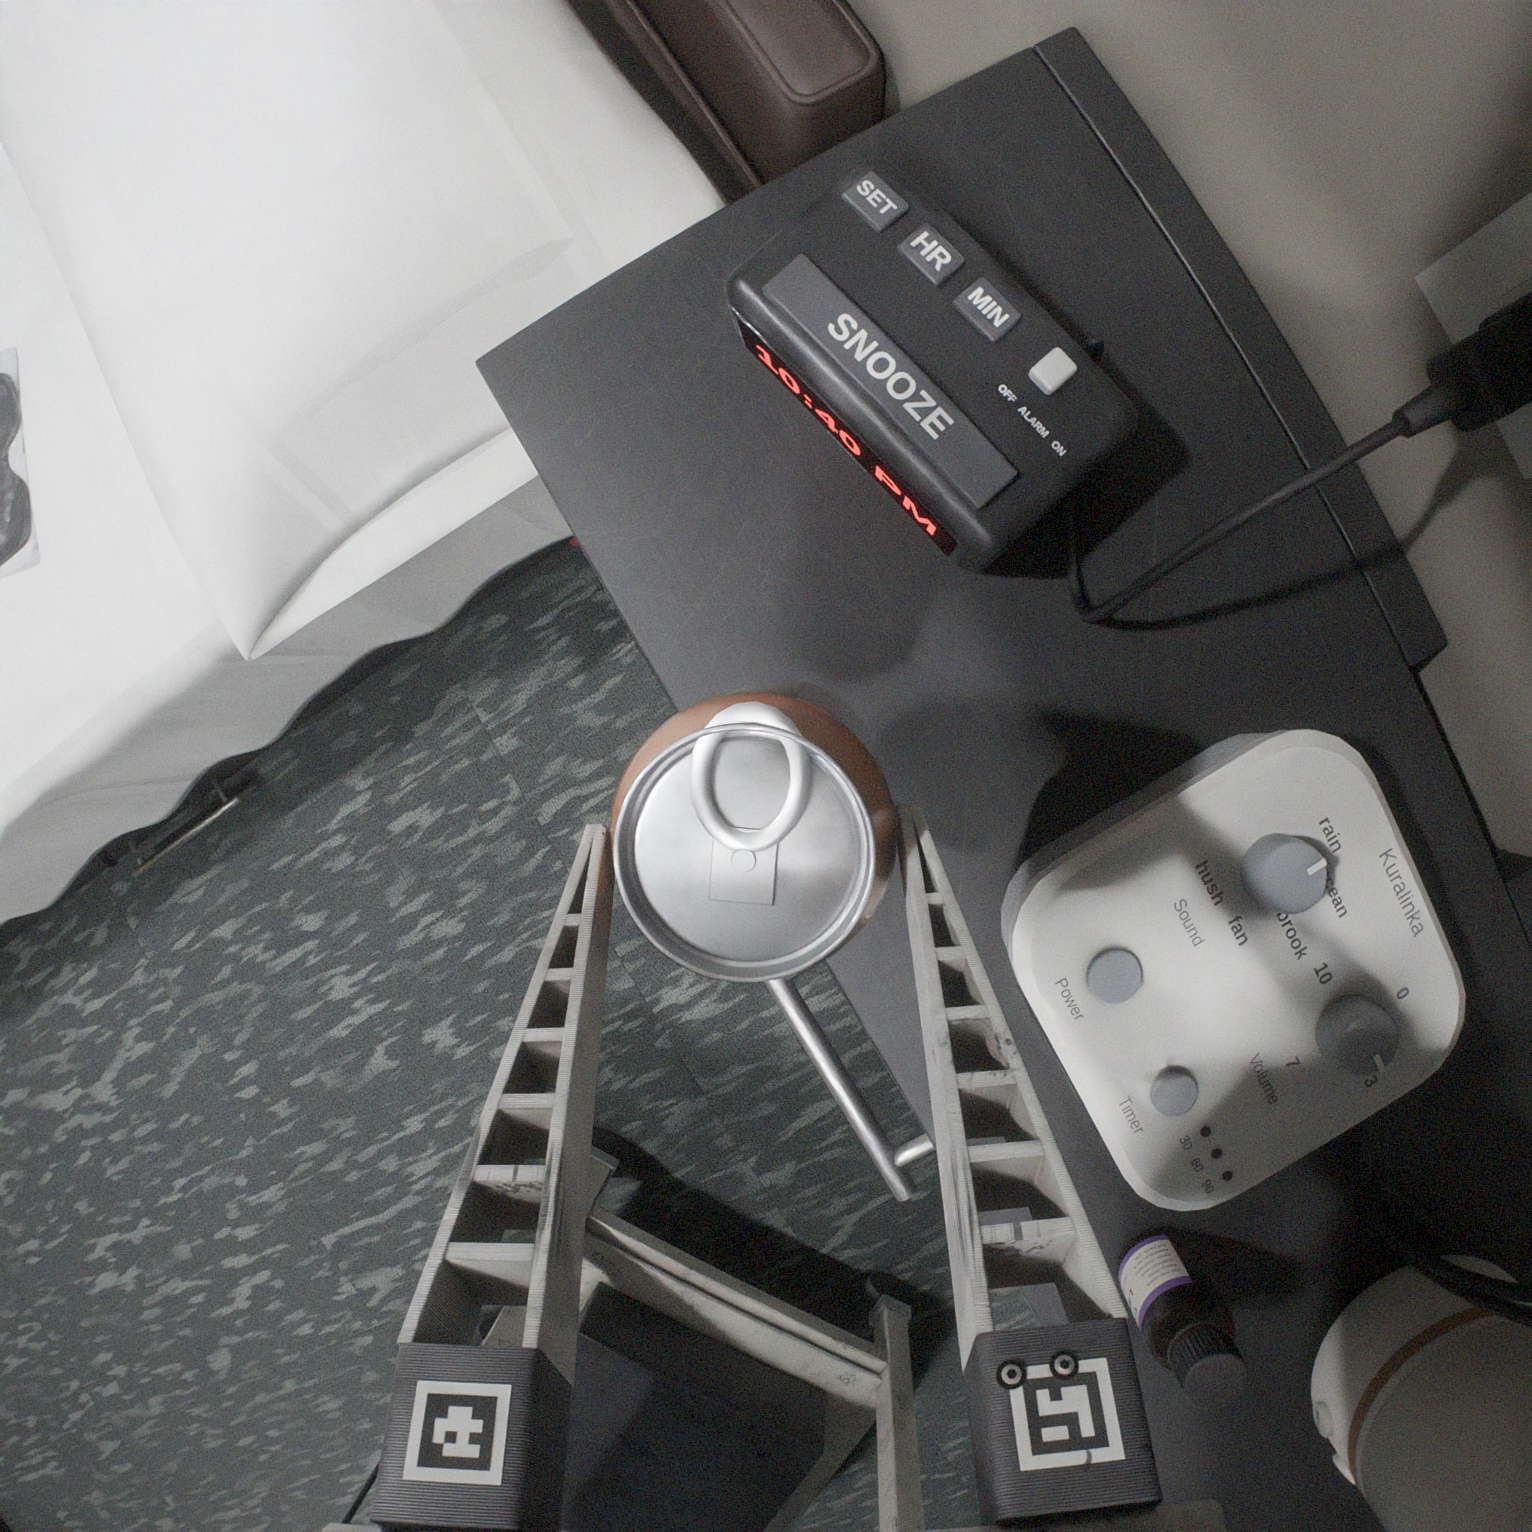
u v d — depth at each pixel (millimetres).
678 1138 1236
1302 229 303
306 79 563
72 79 579
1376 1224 353
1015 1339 112
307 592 736
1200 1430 392
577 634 1190
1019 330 306
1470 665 351
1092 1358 110
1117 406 306
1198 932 316
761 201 362
